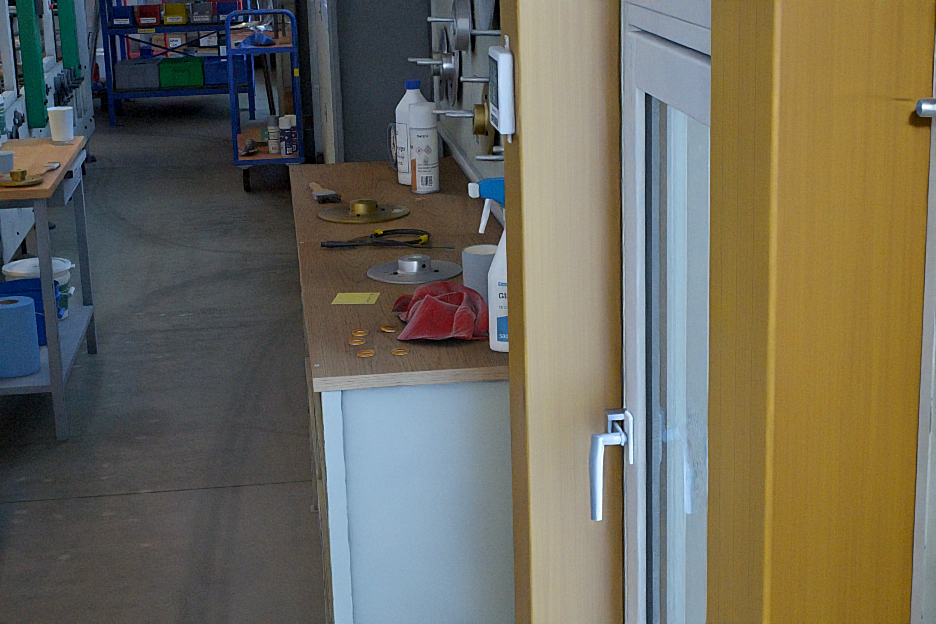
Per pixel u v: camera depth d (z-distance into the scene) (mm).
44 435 5178
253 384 5633
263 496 4608
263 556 4200
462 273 3062
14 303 5155
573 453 2332
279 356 5953
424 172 3827
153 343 6173
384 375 2463
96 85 12570
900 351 1138
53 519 4490
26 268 5772
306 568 4118
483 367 2479
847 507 1163
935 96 1047
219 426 5211
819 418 1143
